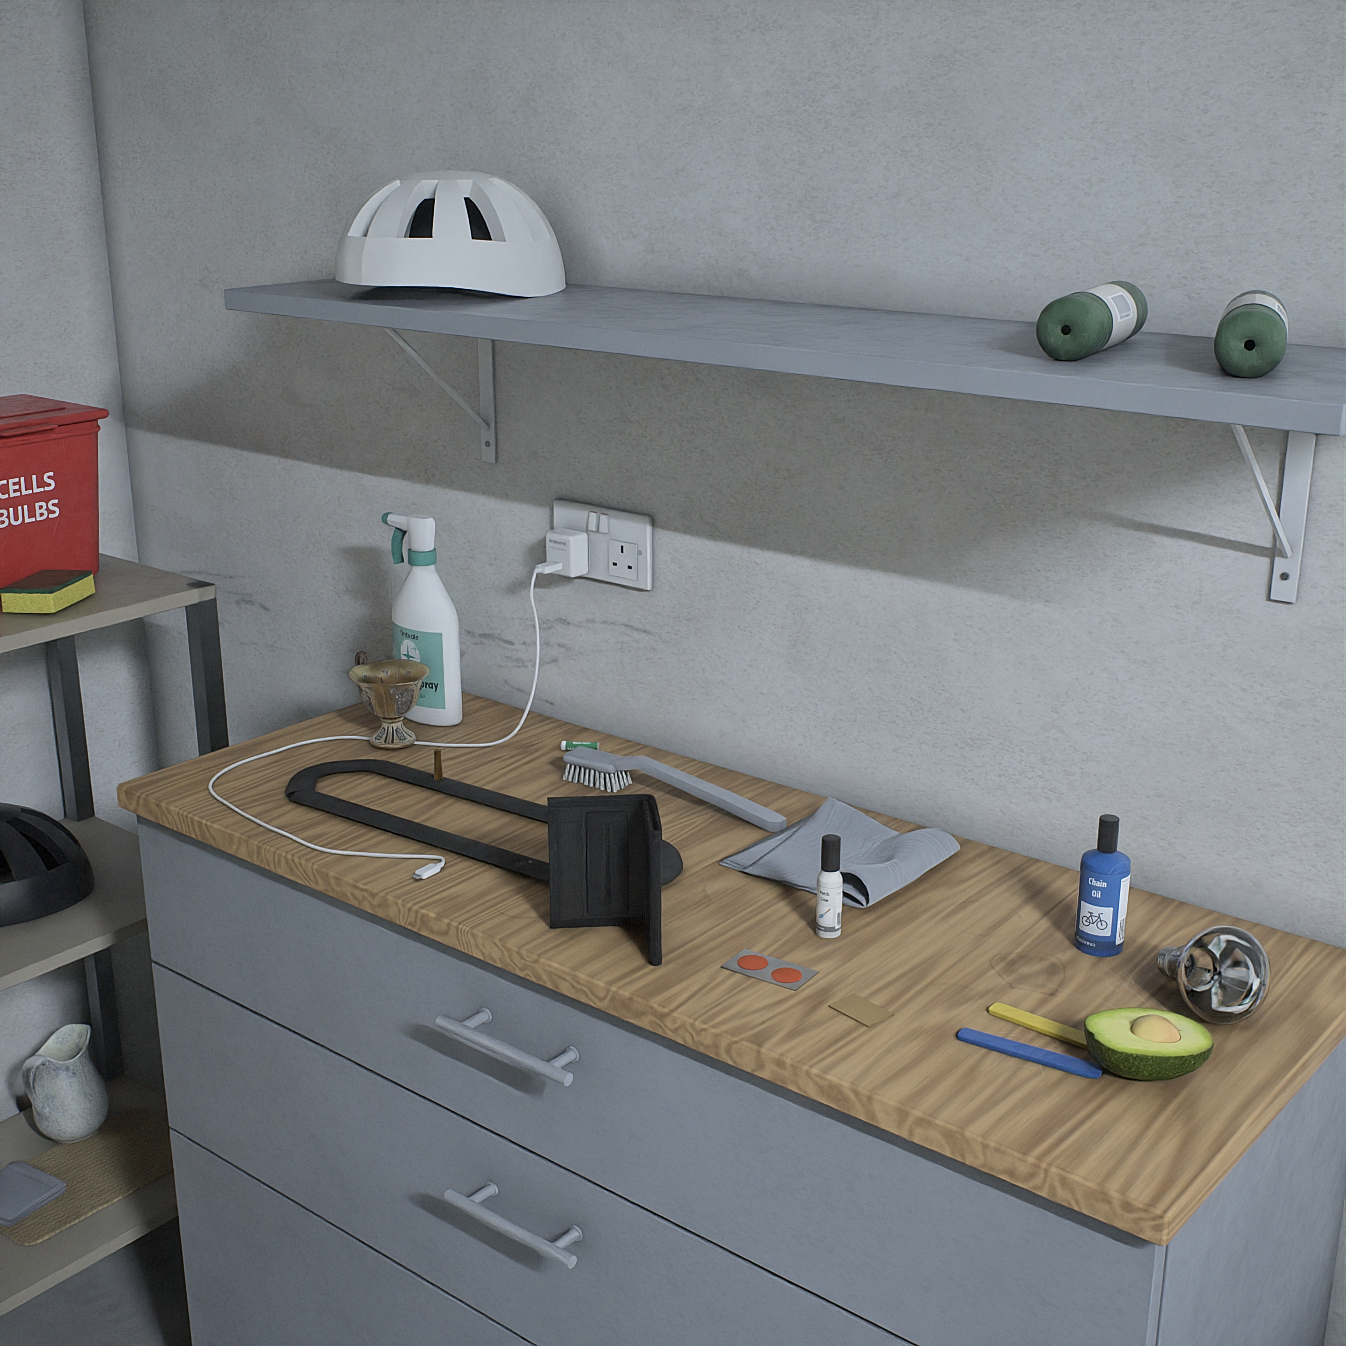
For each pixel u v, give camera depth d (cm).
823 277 169.8
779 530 180.8
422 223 186.0
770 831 176.0
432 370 195.1
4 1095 259.8
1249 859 155.9
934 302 162.6
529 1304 165.9
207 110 223.5
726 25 169.8
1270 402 116.5
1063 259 153.3
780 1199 140.5
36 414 215.6
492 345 200.7
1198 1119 126.0
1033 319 156.5
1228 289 144.6
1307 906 153.5
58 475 217.1
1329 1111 146.9
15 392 238.5
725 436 182.4
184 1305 242.0
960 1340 131.8
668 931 154.8
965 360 133.1
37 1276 223.4
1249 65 139.0
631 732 202.0
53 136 235.4
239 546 242.2
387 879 165.3
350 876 165.9
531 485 202.5
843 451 173.3
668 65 175.4
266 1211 193.3
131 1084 267.2
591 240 187.6
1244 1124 125.6
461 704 206.5
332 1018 175.5
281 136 215.6
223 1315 205.6
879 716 178.5
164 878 189.8
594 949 151.5
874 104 161.5
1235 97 140.4
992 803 172.2
